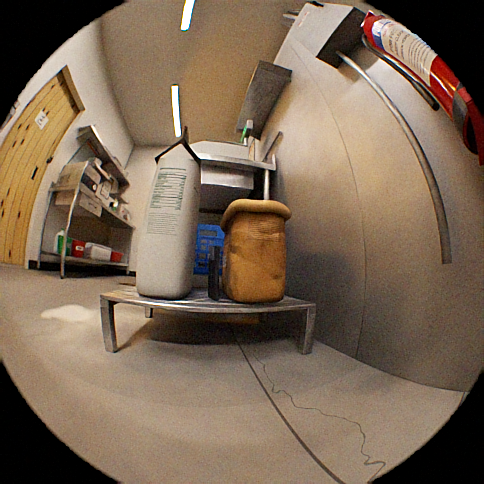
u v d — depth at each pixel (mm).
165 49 891
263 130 1324
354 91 310
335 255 476
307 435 111
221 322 722
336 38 184
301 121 677
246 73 1481
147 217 395
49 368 82
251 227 455
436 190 137
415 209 216
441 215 132
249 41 936
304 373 299
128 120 2059
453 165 99
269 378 291
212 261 484
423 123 136
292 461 64
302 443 96
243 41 938
